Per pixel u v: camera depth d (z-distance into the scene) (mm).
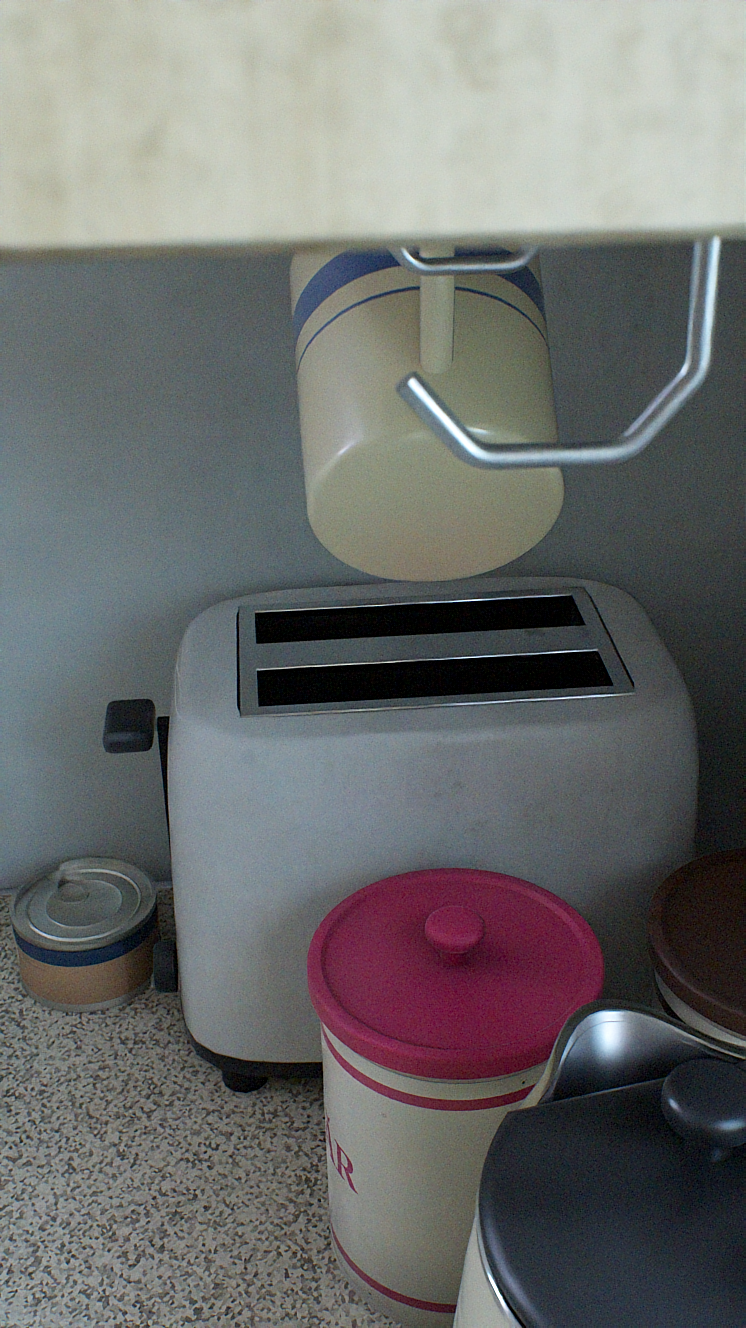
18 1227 618
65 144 104
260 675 645
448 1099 511
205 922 637
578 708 610
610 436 716
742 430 718
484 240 110
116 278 668
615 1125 367
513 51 103
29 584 738
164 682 768
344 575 744
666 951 543
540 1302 326
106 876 766
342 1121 547
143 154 105
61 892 755
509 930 558
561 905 568
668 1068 416
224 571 740
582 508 733
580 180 107
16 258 109
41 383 689
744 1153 356
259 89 103
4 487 713
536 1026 513
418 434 406
